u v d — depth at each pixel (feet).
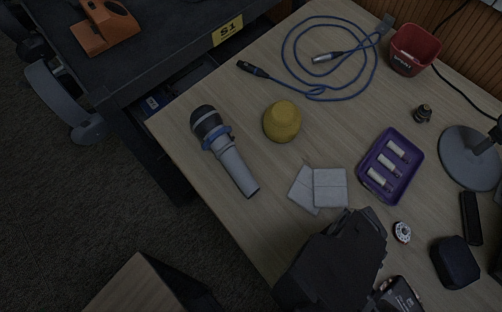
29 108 4.480
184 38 2.231
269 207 1.767
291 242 1.672
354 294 0.887
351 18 2.812
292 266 0.877
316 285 0.858
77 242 3.563
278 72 2.355
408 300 1.507
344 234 1.033
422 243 1.736
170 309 1.475
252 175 1.810
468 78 2.572
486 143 1.879
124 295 1.489
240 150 1.953
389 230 1.759
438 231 1.783
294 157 1.961
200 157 1.900
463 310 1.568
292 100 2.216
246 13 2.415
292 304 0.858
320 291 0.850
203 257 3.599
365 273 0.959
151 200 3.907
